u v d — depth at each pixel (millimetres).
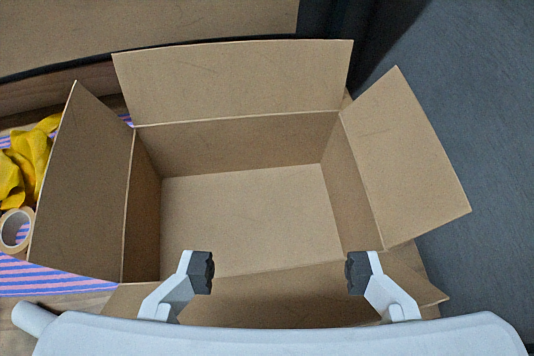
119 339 94
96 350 89
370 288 133
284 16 438
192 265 137
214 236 548
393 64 656
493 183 420
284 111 488
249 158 590
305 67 435
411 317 109
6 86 591
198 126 480
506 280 399
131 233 392
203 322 253
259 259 532
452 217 314
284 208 590
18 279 459
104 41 398
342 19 655
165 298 121
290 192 610
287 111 489
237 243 545
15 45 347
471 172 469
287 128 524
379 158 420
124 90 406
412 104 387
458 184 315
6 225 475
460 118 477
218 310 272
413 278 296
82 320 99
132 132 448
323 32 731
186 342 95
